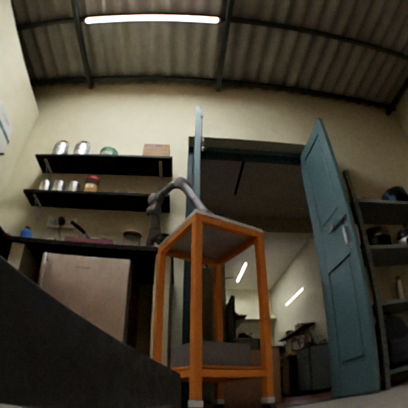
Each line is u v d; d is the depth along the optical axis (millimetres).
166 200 2237
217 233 1448
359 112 3298
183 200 2440
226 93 3222
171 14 2471
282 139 2899
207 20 2481
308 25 2560
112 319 1449
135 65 3048
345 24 2456
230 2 2285
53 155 2320
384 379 1458
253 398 2873
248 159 2985
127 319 1520
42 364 117
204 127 2902
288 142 2884
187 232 1380
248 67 3098
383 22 2366
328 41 2707
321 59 2921
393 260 2145
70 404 132
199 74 3166
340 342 1885
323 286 2330
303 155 2865
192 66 3090
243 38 2753
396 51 2635
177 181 1818
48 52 2801
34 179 2448
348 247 1969
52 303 136
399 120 3273
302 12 2412
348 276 1930
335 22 2493
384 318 1803
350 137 3025
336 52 2794
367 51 2736
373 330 1565
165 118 2936
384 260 2131
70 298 1483
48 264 1571
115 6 2399
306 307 6016
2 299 99
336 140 2972
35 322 119
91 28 2574
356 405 934
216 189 4941
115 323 1439
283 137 2915
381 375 1504
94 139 2734
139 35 2705
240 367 1061
